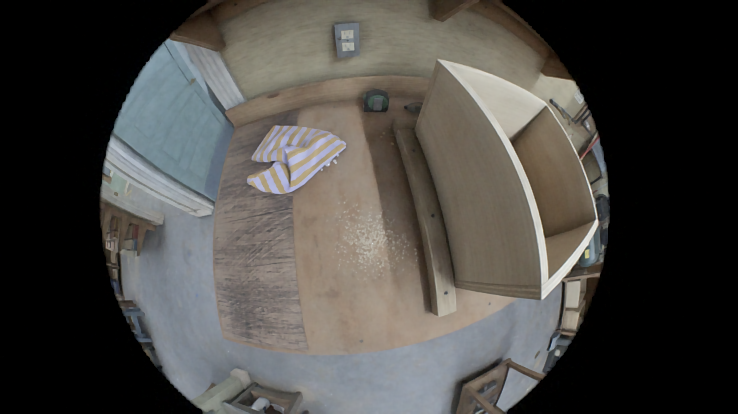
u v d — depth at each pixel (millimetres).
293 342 290
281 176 399
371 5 208
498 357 781
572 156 167
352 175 410
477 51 298
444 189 315
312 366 919
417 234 361
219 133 1389
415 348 949
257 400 573
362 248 357
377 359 936
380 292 327
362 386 845
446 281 291
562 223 236
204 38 127
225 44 217
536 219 111
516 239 139
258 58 313
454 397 685
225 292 324
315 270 345
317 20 244
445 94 229
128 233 813
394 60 395
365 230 368
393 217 375
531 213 114
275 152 407
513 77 342
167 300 1007
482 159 188
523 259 124
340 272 343
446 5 143
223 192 412
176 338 837
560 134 192
